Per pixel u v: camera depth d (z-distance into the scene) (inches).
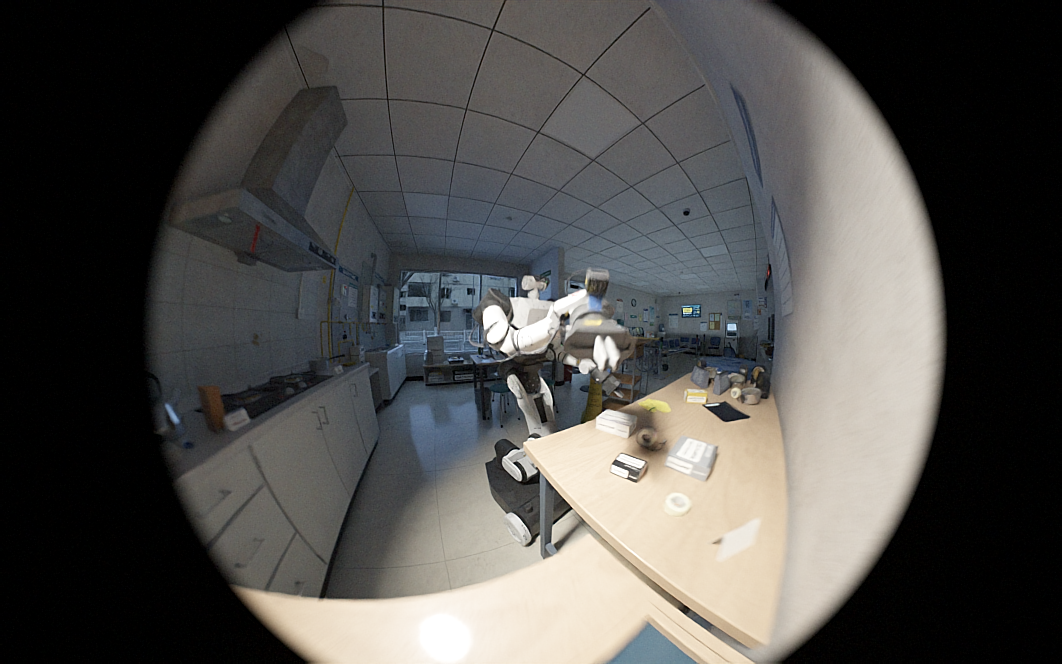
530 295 35.43
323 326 43.11
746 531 3.97
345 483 21.24
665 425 23.41
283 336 22.26
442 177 55.98
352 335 67.19
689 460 12.98
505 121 34.75
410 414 79.58
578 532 28.37
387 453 46.70
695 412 25.49
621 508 10.88
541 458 18.68
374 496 27.58
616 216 89.91
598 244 130.66
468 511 32.81
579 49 12.61
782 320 23.23
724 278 161.46
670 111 23.85
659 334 315.38
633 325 279.85
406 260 128.25
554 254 143.45
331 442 21.79
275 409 9.99
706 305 251.46
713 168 38.09
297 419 13.79
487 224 101.64
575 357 12.43
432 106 24.08
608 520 9.89
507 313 32.04
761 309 131.01
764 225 28.57
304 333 31.76
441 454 54.37
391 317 111.93
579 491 13.48
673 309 309.46
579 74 19.28
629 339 11.73
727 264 122.07
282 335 21.87
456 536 24.78
